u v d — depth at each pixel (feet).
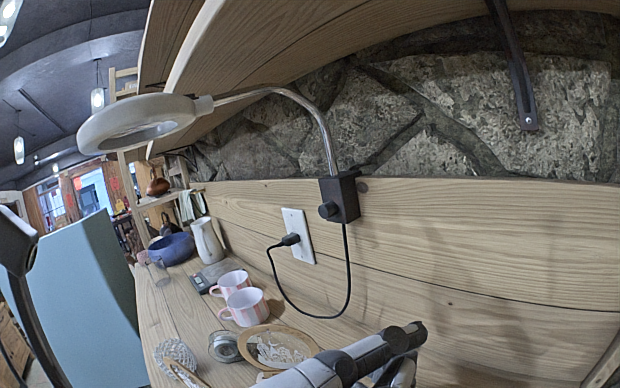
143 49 1.704
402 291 1.127
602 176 0.376
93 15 2.678
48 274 1.848
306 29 0.642
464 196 0.767
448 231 0.856
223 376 1.134
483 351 0.805
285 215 1.670
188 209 3.597
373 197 1.097
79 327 2.111
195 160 3.309
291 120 1.534
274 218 1.859
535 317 0.586
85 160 14.331
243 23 0.514
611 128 0.293
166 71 2.509
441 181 0.823
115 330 2.529
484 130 0.708
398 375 0.400
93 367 2.127
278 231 1.879
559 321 0.488
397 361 0.471
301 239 1.610
